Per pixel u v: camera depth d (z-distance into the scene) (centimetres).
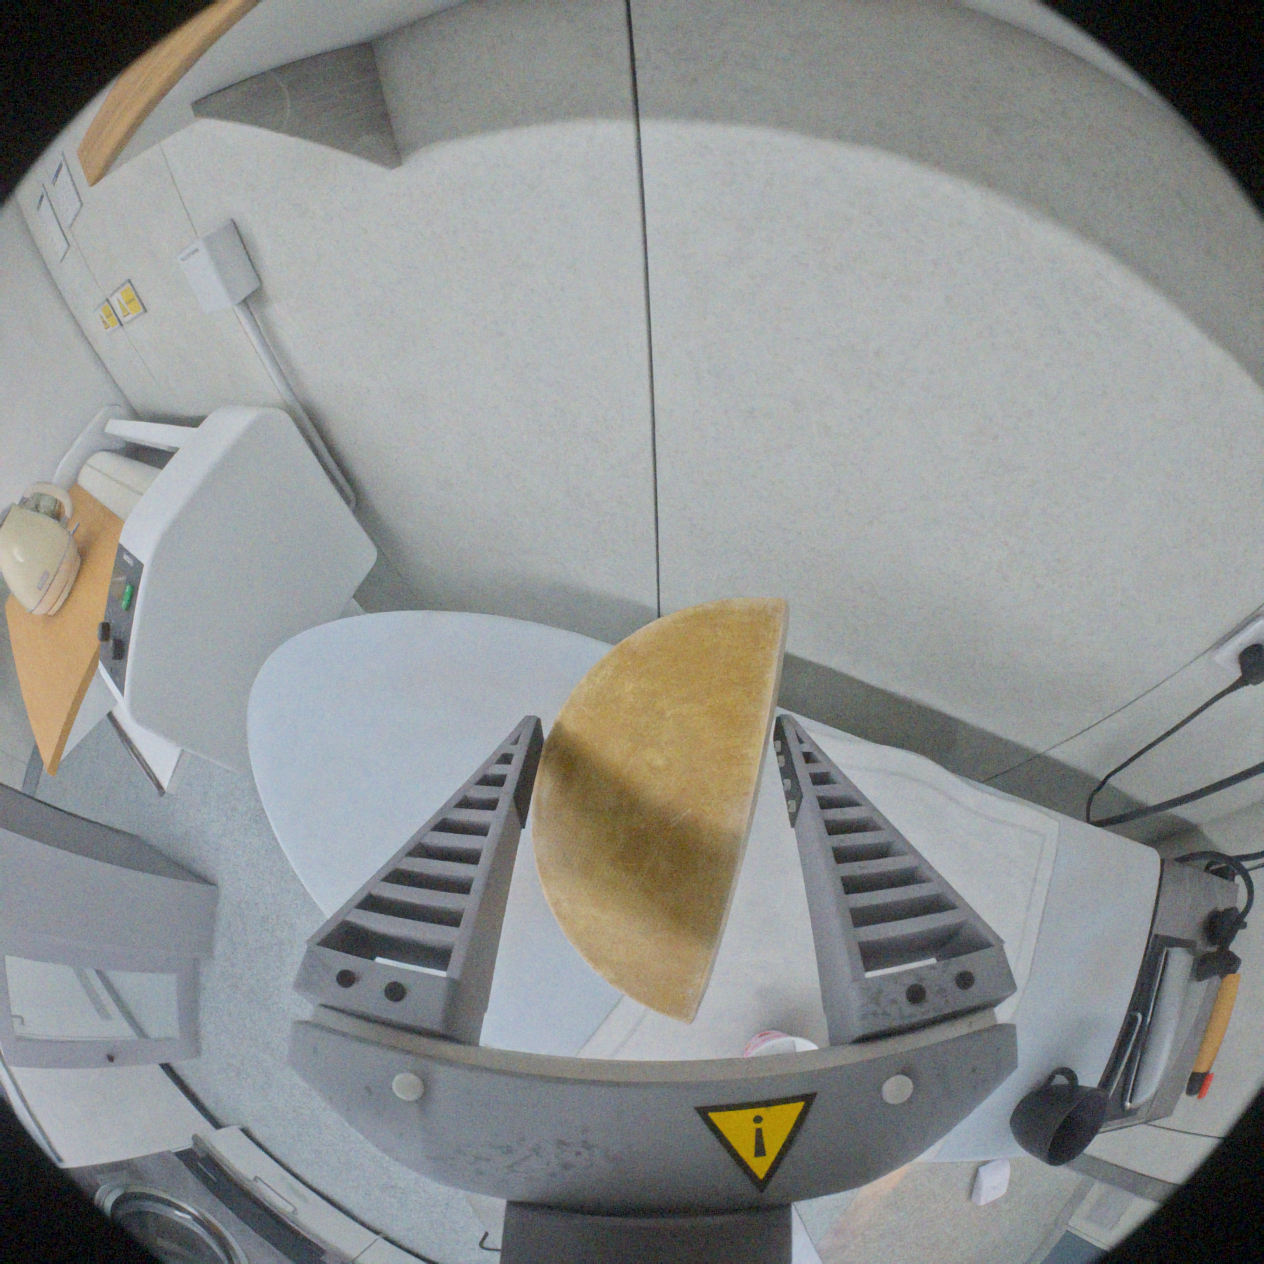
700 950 13.8
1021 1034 29.3
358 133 18.4
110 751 144.0
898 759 43.5
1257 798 30.5
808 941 37.4
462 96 17.8
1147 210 7.5
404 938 9.4
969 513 34.2
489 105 18.5
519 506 62.7
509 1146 5.2
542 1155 5.1
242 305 39.8
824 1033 33.3
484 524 70.3
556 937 39.0
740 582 57.4
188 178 21.9
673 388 37.9
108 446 77.6
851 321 26.2
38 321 39.0
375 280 36.0
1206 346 10.7
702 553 55.8
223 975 107.3
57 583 46.9
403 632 52.8
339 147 18.2
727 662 14.9
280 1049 97.7
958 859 38.8
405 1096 5.7
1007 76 6.4
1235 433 12.6
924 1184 68.4
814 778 13.5
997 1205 53.6
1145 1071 19.1
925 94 10.4
